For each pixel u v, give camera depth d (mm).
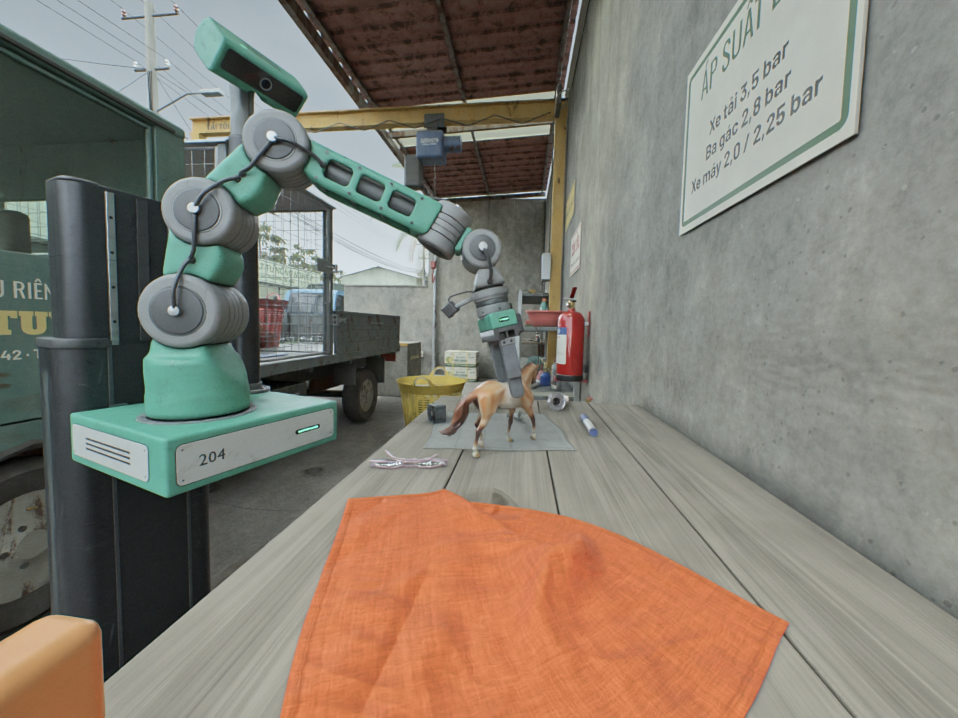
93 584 637
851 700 228
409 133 4611
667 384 923
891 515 361
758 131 577
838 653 261
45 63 1219
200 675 234
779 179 535
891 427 363
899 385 357
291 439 644
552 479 561
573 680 234
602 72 1875
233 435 553
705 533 411
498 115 3453
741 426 609
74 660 104
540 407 1038
